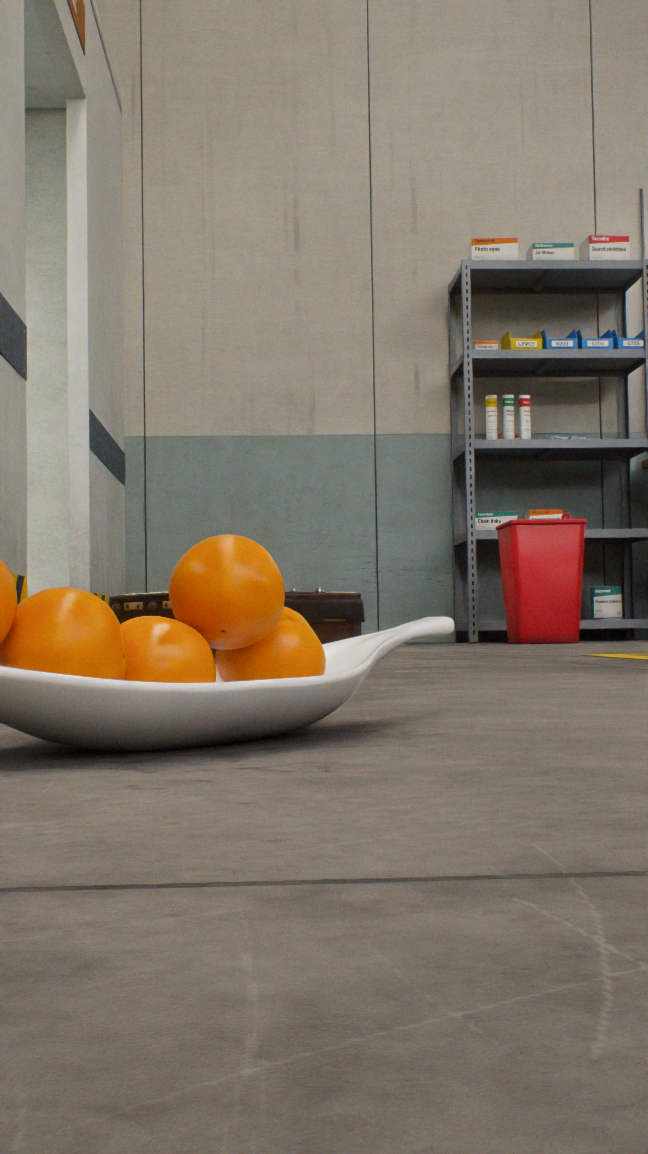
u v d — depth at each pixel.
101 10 6.257
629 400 6.311
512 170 6.331
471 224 6.308
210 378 6.206
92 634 0.649
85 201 4.926
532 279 6.134
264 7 6.301
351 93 6.305
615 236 5.939
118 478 5.851
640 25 6.399
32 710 0.627
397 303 6.271
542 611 5.094
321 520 6.204
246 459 6.198
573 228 6.334
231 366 6.214
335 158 6.286
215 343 6.215
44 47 5.570
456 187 6.312
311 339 6.240
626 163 6.363
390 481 6.230
